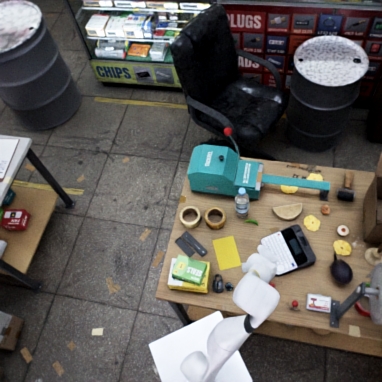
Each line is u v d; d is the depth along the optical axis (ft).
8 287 8.906
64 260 9.103
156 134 10.737
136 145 10.616
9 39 9.190
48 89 10.297
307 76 7.995
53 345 8.133
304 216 6.014
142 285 8.595
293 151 9.969
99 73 11.436
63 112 11.132
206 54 8.138
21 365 7.992
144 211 9.542
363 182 6.203
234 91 9.002
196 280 5.283
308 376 7.332
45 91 10.272
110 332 8.148
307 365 7.431
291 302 5.339
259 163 6.203
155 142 10.598
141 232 9.260
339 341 6.989
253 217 6.099
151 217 9.436
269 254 4.832
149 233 9.224
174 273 5.366
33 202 9.243
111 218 9.541
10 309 8.633
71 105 11.274
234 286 5.579
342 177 6.290
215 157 5.943
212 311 7.508
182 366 4.063
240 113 8.651
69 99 11.108
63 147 10.863
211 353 3.684
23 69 9.469
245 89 8.959
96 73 11.463
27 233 8.829
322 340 7.030
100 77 11.581
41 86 10.094
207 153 5.998
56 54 10.126
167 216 9.403
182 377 4.949
